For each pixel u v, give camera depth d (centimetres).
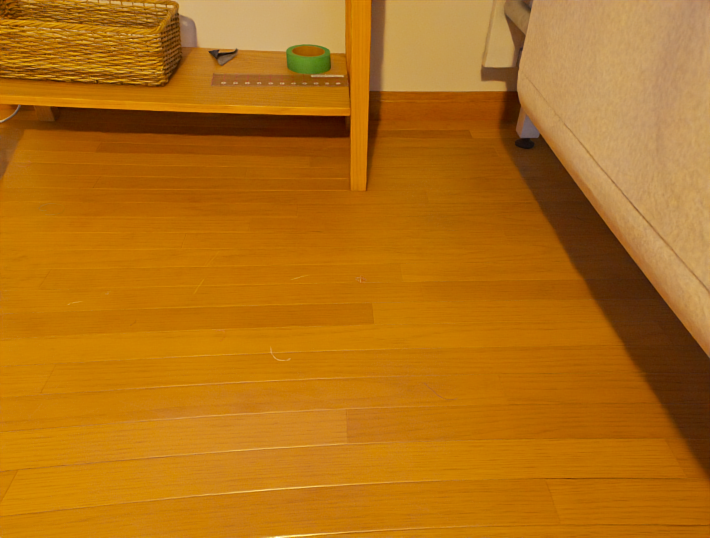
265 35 148.9
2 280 101.0
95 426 77.9
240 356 88.2
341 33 149.8
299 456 74.8
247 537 66.7
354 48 111.1
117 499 70.1
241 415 79.6
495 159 146.5
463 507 70.3
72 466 73.4
